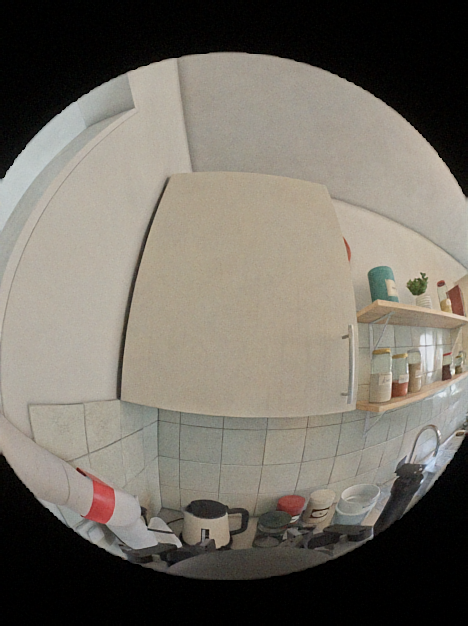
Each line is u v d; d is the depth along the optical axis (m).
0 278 0.110
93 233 0.301
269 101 0.442
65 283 0.248
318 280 0.479
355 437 0.643
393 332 0.758
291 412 0.402
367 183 0.763
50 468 0.081
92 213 0.280
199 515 0.361
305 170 0.819
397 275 0.846
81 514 0.078
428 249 0.921
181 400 0.411
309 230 0.520
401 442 0.602
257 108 0.493
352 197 0.910
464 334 0.704
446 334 0.742
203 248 0.502
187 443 0.659
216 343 0.442
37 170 0.521
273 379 0.422
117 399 0.416
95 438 0.291
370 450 0.616
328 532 0.058
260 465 0.635
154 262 0.494
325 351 0.435
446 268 0.890
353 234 0.904
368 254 0.873
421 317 0.619
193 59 0.191
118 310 0.437
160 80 0.227
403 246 0.905
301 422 0.676
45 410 0.175
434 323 0.677
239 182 0.571
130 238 0.452
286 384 0.418
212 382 0.421
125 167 0.335
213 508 0.405
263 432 0.671
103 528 0.161
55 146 0.433
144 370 0.427
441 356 0.708
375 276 0.678
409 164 0.465
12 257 0.121
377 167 0.621
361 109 0.310
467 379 0.624
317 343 0.440
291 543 0.053
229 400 0.411
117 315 0.434
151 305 0.465
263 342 0.442
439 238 0.850
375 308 0.593
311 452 0.639
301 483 0.599
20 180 0.488
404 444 0.594
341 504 0.323
